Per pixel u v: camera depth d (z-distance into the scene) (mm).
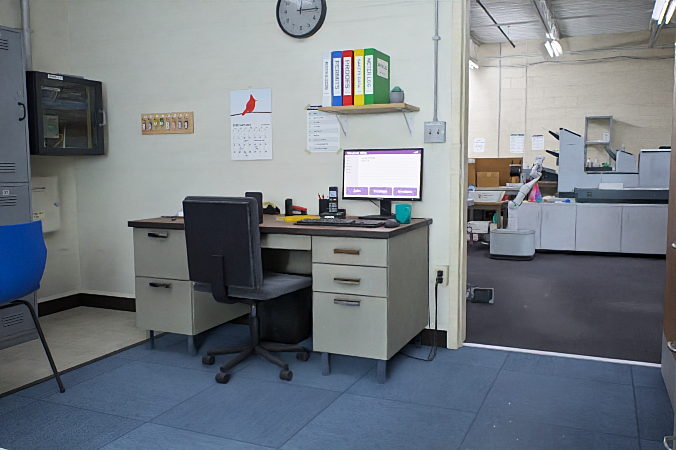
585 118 10910
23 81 3568
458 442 2298
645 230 6753
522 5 9136
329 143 3677
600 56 11160
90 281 4552
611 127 10755
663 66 10772
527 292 5005
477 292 4626
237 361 3012
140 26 4163
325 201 3613
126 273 4405
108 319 4189
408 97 3458
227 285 2920
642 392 2792
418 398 2735
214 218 2849
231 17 3872
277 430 2411
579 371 3081
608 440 2307
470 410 2597
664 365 2893
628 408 2610
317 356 3348
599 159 11317
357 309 2888
